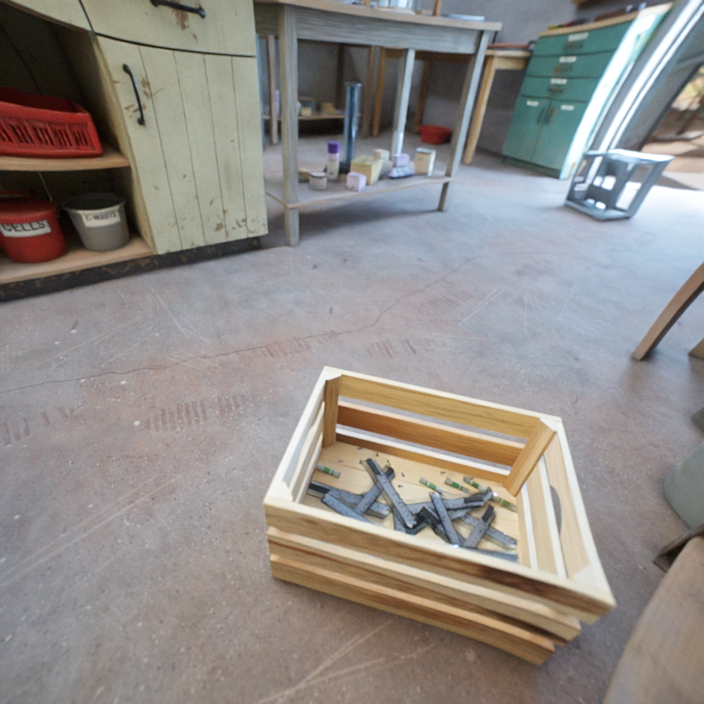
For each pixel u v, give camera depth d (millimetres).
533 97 3179
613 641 677
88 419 961
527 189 2927
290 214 1749
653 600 641
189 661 610
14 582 691
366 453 892
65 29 1301
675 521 854
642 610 717
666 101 3677
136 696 587
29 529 752
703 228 2394
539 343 1344
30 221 1270
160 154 1320
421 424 809
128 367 1117
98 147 1275
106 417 969
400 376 1159
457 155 2192
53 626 645
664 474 945
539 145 3258
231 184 1518
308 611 669
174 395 1042
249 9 1261
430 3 3975
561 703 615
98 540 739
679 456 993
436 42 1741
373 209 2345
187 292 1458
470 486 844
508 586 524
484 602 568
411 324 1386
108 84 1169
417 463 881
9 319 1258
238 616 656
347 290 1552
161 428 954
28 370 1082
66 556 716
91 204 1499
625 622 699
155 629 637
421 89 4262
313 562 629
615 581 744
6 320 1253
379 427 847
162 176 1360
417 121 4445
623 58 2840
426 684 605
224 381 1095
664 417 1099
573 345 1348
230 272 1603
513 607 555
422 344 1294
